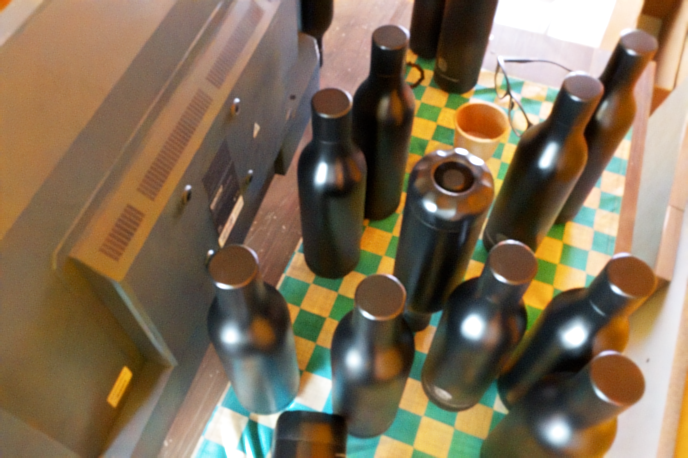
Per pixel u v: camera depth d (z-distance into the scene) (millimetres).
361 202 599
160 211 428
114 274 394
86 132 365
